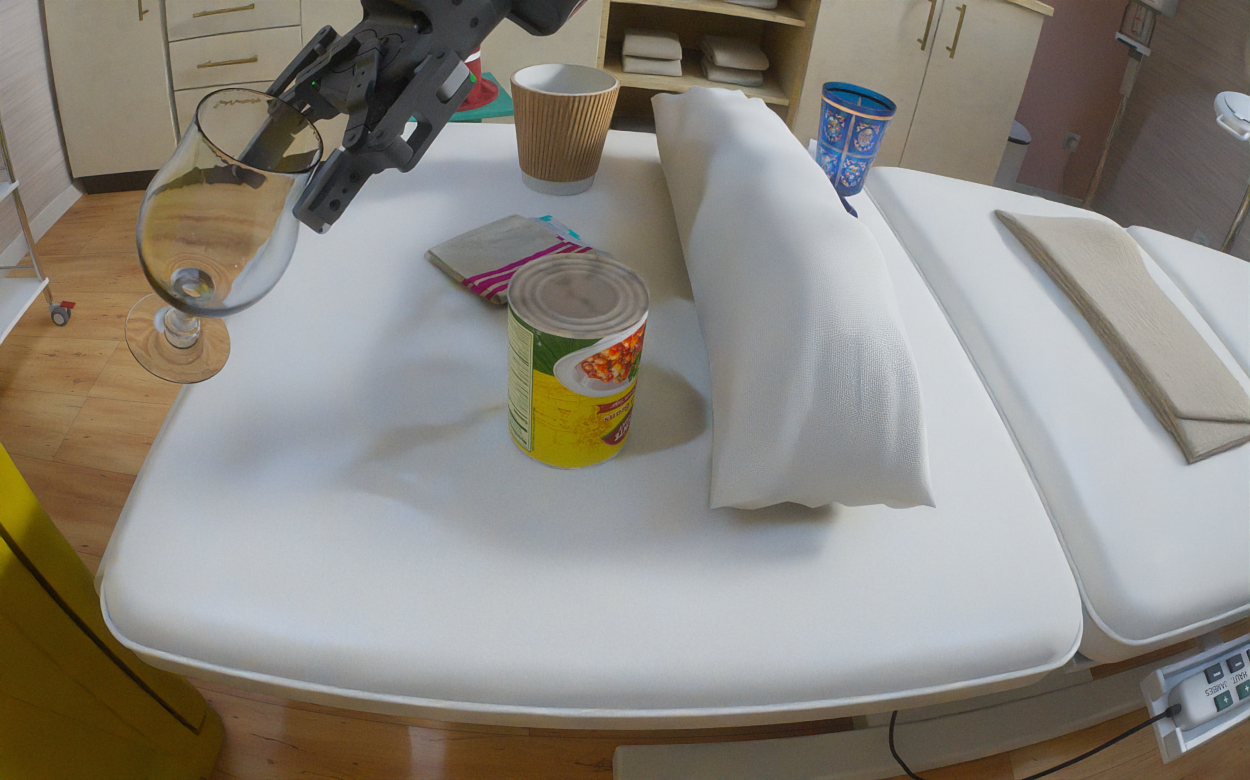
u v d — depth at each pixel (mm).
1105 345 596
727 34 2072
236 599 320
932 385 514
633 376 394
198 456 385
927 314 593
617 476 416
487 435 429
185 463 380
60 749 443
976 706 839
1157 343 581
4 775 345
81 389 1199
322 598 331
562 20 351
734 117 548
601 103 608
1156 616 364
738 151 497
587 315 366
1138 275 693
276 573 336
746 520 401
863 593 368
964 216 766
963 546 397
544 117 604
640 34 1809
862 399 363
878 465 366
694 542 386
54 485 1005
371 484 390
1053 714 814
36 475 1010
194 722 677
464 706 320
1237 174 1550
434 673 318
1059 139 2298
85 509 986
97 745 509
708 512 403
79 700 474
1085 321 625
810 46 1677
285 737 786
